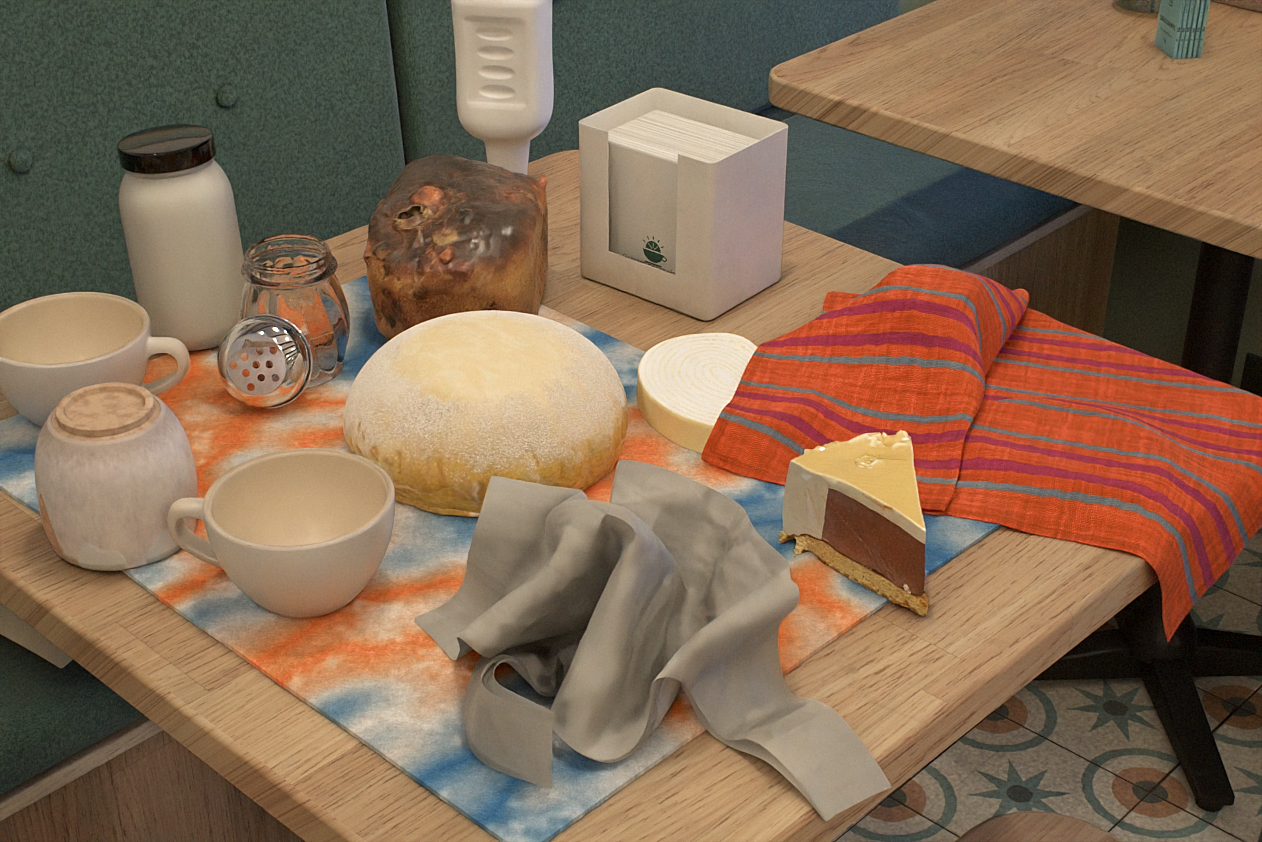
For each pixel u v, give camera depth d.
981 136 1.684
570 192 1.575
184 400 1.266
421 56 1.990
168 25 1.757
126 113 1.750
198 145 1.267
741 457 1.187
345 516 1.097
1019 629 1.053
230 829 1.629
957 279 1.276
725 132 1.395
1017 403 1.230
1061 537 1.130
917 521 1.038
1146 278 2.758
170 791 1.559
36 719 1.420
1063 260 2.411
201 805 1.592
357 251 1.475
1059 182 1.634
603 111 1.395
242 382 1.234
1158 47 1.886
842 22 2.507
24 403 1.198
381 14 1.937
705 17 2.303
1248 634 2.217
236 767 0.970
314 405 1.261
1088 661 2.182
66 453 1.063
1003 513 1.146
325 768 0.951
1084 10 1.987
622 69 2.221
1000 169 1.670
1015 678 1.040
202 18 1.781
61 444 1.066
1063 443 1.189
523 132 1.465
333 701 0.992
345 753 0.961
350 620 1.053
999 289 1.312
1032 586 1.088
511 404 1.135
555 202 1.557
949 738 1.005
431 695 0.996
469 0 1.416
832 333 1.269
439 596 1.073
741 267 1.380
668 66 2.279
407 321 1.302
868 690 1.006
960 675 1.017
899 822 2.006
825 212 2.211
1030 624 1.057
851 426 1.220
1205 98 1.765
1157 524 1.131
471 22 1.426
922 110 1.739
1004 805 2.030
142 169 1.262
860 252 1.476
